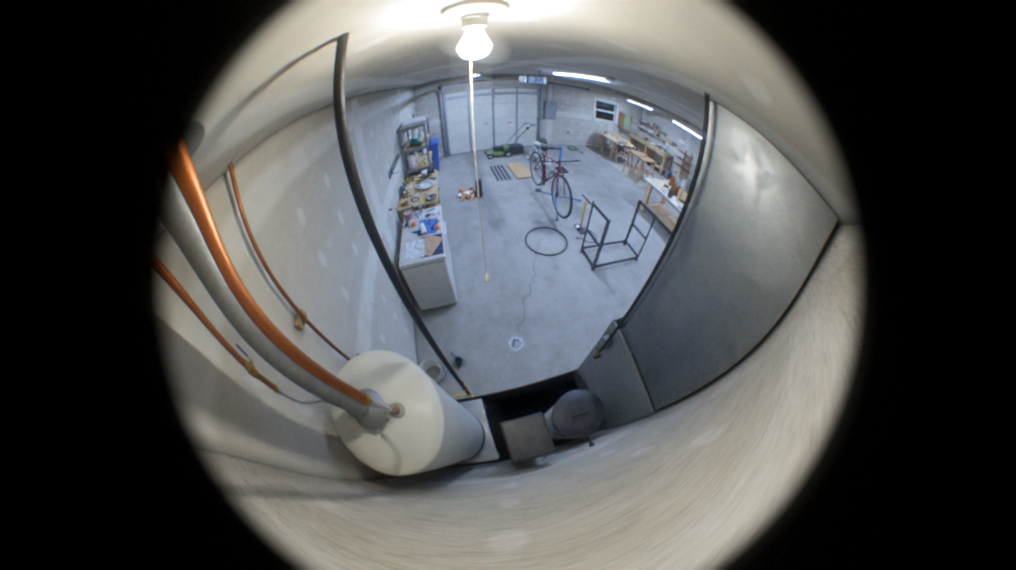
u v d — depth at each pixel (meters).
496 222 3.997
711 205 0.546
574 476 0.512
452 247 3.622
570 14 0.115
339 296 1.106
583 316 2.855
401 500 0.361
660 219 3.913
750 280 0.403
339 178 1.139
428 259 2.289
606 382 1.639
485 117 5.501
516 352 2.579
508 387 2.323
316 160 0.771
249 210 0.256
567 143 6.803
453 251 3.566
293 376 0.250
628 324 1.313
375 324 1.590
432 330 2.737
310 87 0.151
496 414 2.132
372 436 0.528
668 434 0.443
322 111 0.620
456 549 0.096
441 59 0.719
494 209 4.246
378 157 2.019
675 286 0.868
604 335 1.602
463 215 4.146
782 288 0.208
